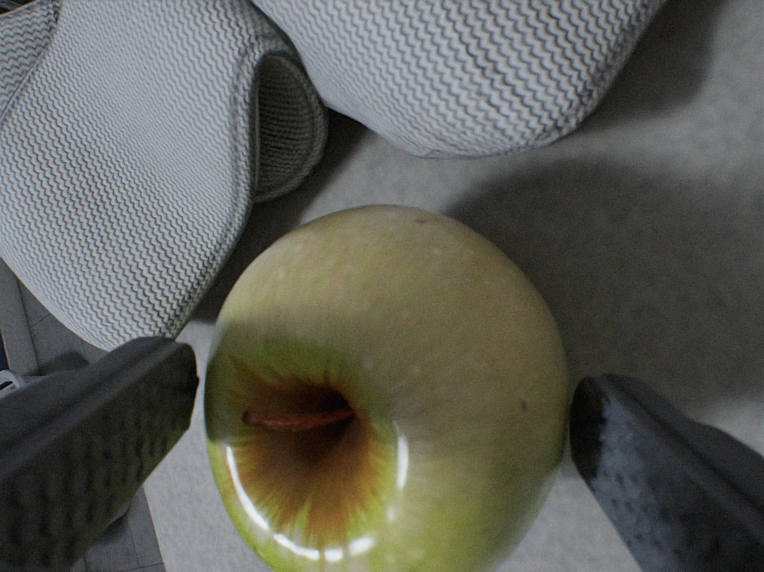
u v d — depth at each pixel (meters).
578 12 0.096
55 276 0.161
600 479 0.084
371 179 0.155
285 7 0.113
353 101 0.117
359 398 0.077
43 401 0.064
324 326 0.078
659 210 0.118
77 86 0.157
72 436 0.061
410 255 0.082
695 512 0.060
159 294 0.158
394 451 0.073
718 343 0.113
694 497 0.059
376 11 0.101
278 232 0.174
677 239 0.116
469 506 0.072
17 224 0.162
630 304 0.122
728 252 0.112
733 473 0.060
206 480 0.195
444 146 0.109
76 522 0.062
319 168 0.165
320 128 0.145
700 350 0.115
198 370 0.196
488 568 0.080
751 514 0.054
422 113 0.104
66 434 0.059
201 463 0.196
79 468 0.063
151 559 1.654
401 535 0.074
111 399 0.069
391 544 0.074
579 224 0.127
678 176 0.116
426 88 0.101
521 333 0.080
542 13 0.095
